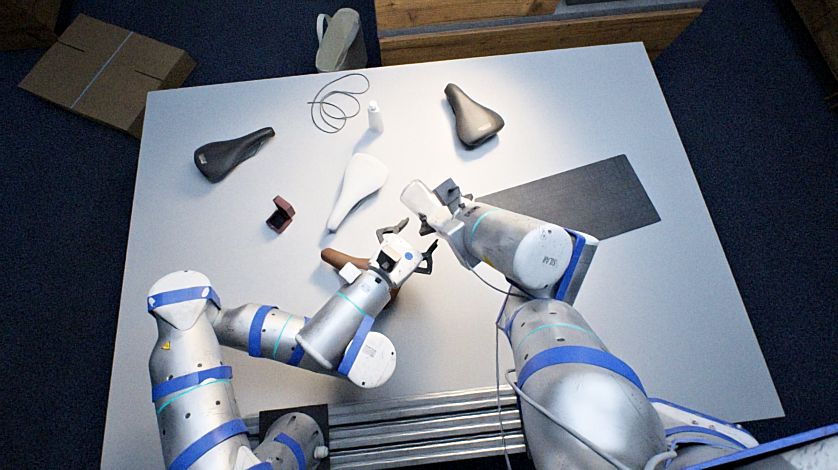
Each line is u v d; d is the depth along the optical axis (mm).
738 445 299
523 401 261
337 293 584
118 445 780
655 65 1916
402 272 633
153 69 1841
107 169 1790
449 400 759
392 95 1038
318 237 913
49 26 1919
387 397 799
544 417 226
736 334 824
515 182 949
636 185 935
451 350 826
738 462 142
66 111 1899
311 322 546
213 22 2062
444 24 1080
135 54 1874
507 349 825
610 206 919
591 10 1086
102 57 1871
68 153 1822
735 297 849
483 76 1052
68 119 1884
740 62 1913
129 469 765
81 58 1872
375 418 751
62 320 1570
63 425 1444
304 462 633
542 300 400
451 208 563
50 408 1464
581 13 1093
